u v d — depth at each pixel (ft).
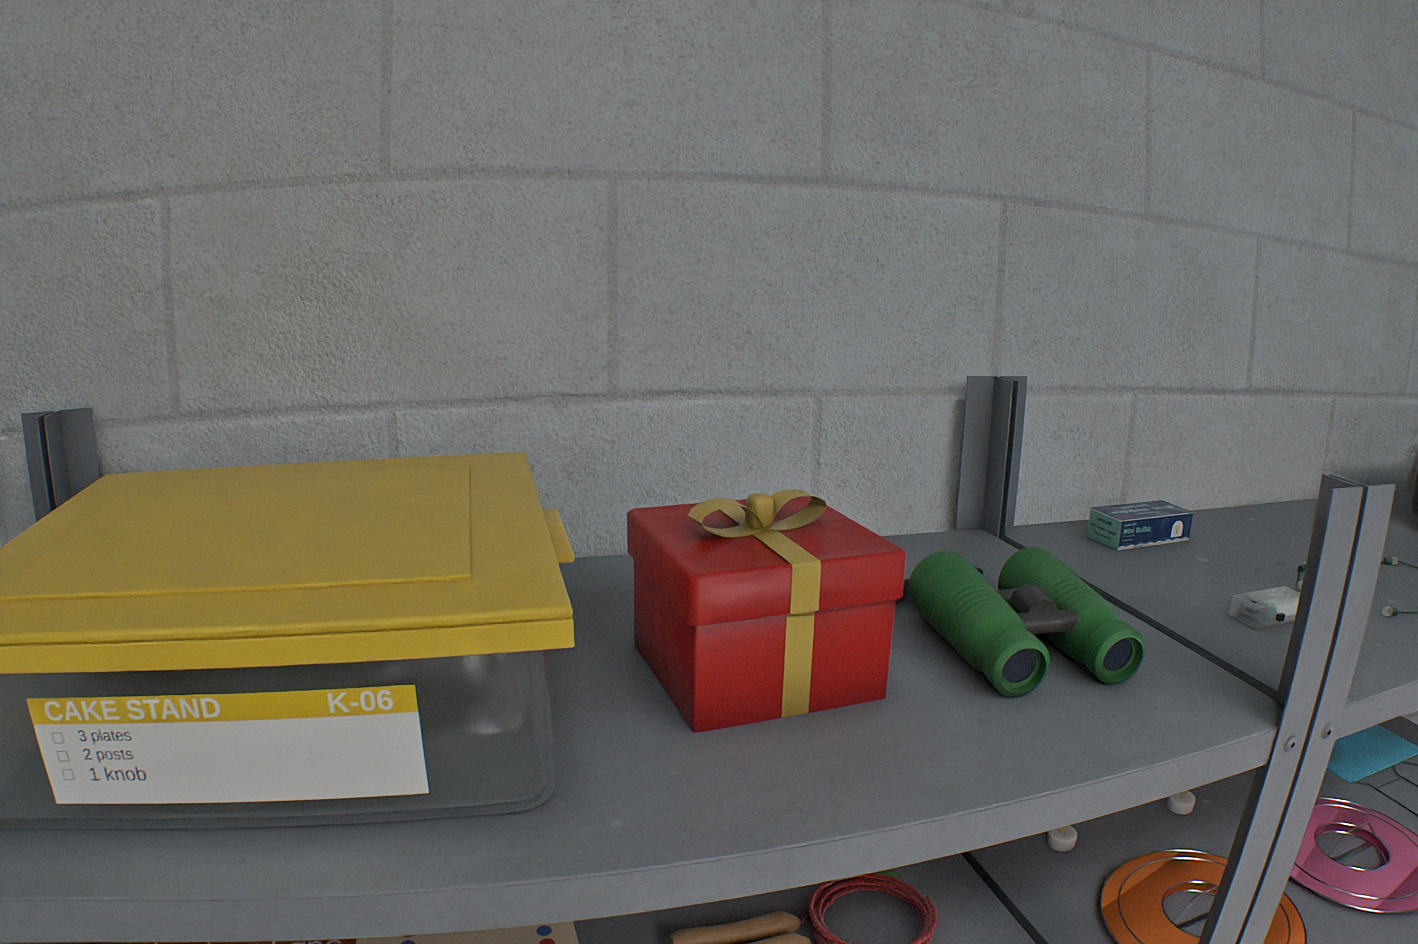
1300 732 1.655
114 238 2.165
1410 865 2.728
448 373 2.523
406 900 1.216
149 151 2.131
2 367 2.152
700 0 2.420
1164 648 2.047
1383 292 3.426
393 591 1.350
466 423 2.574
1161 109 2.890
